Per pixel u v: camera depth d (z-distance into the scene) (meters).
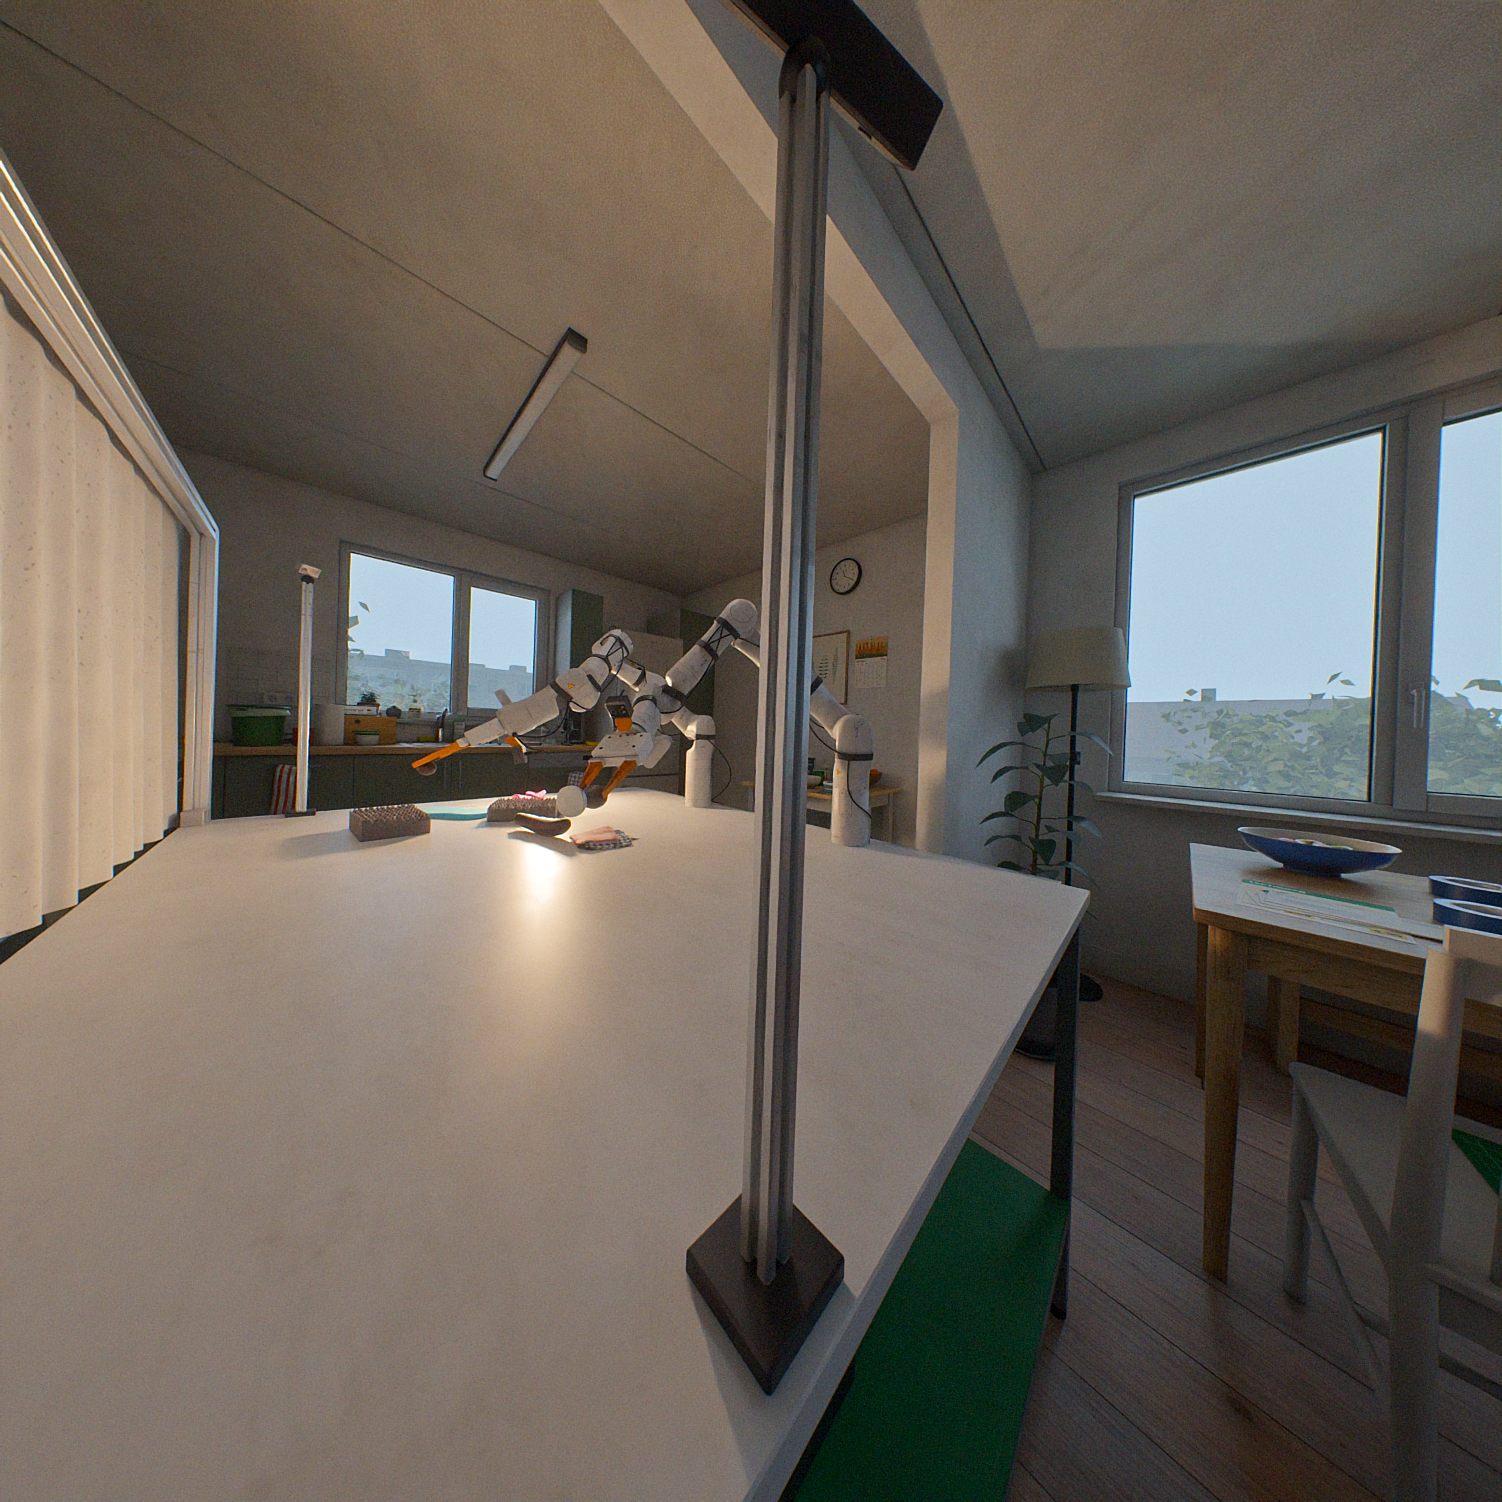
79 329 0.494
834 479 2.347
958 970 0.519
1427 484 1.446
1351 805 1.554
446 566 3.115
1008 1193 0.808
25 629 0.524
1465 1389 0.732
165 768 1.004
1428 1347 0.525
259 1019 0.395
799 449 0.209
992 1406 0.550
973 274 1.285
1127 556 2.009
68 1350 0.188
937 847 1.556
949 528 1.549
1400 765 1.472
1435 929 0.799
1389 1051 1.455
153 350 1.658
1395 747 1.485
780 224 0.216
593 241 1.232
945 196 1.102
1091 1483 0.627
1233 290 1.304
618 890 0.734
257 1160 0.271
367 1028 0.389
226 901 0.639
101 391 0.596
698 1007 0.434
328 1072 0.339
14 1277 0.211
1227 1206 0.863
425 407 1.911
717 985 0.472
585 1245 0.232
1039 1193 0.810
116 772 0.769
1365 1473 0.644
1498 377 1.373
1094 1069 1.420
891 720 2.795
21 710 0.524
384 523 2.835
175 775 1.038
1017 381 1.663
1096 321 1.415
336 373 1.738
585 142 1.023
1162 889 1.870
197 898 0.646
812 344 0.216
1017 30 0.840
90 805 0.673
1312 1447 0.666
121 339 1.613
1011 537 2.029
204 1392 0.178
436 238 1.238
